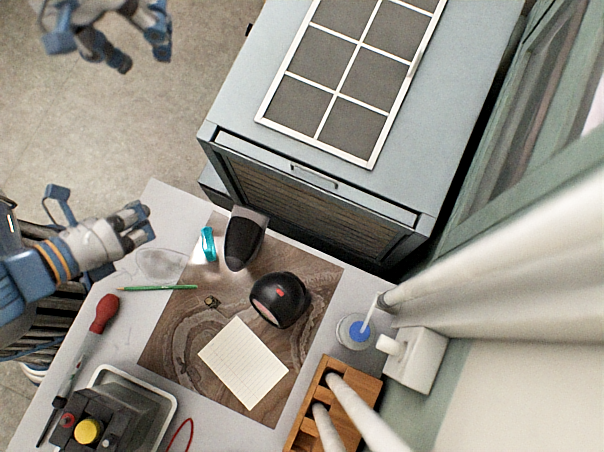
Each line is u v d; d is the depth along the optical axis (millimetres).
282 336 975
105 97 1937
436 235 1131
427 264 1082
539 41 813
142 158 1889
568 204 229
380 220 926
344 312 985
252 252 863
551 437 326
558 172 435
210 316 983
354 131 931
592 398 301
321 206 1054
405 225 916
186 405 951
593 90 468
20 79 1953
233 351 968
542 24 800
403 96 940
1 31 1993
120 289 989
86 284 1285
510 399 409
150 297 991
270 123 930
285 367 963
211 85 1947
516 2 990
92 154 1892
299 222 1323
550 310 312
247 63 964
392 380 915
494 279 448
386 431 434
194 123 1916
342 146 925
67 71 1959
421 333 654
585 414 301
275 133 936
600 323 269
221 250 1008
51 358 1420
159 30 513
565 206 231
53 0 467
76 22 490
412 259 1352
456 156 927
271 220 1423
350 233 1180
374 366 965
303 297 886
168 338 975
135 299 991
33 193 1862
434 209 908
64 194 635
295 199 1103
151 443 936
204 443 938
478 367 512
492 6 988
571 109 487
